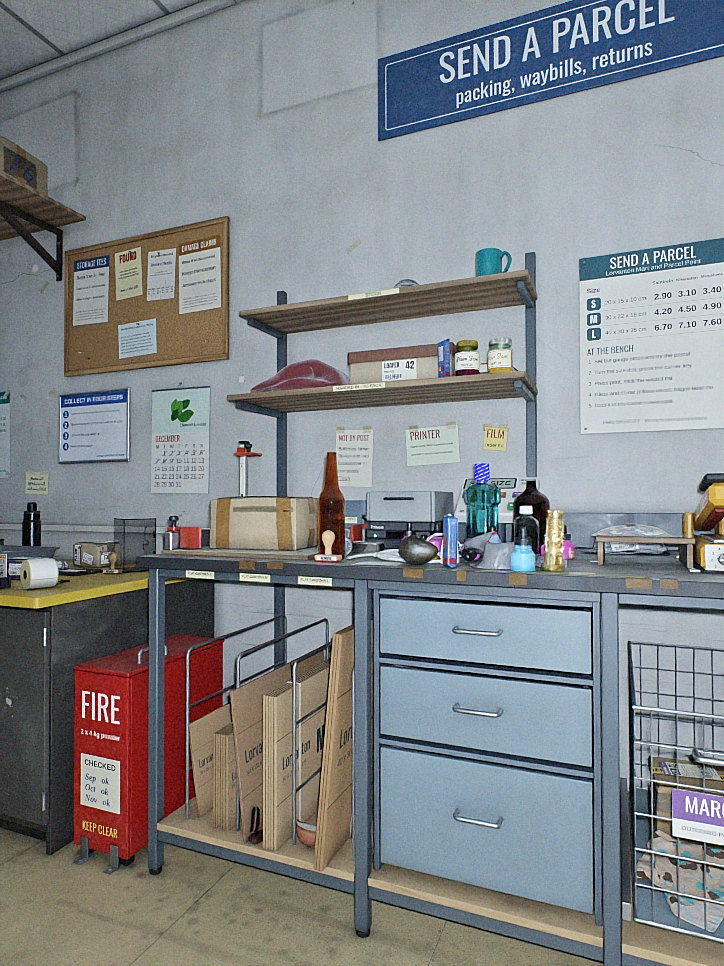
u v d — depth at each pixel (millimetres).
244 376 2407
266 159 2382
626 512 1862
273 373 2355
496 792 1310
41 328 2848
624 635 1859
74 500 2751
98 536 2692
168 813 1791
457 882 1369
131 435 2627
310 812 1657
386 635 1413
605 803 1194
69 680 1777
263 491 2365
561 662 1262
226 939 1385
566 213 1943
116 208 2679
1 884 1584
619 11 1883
